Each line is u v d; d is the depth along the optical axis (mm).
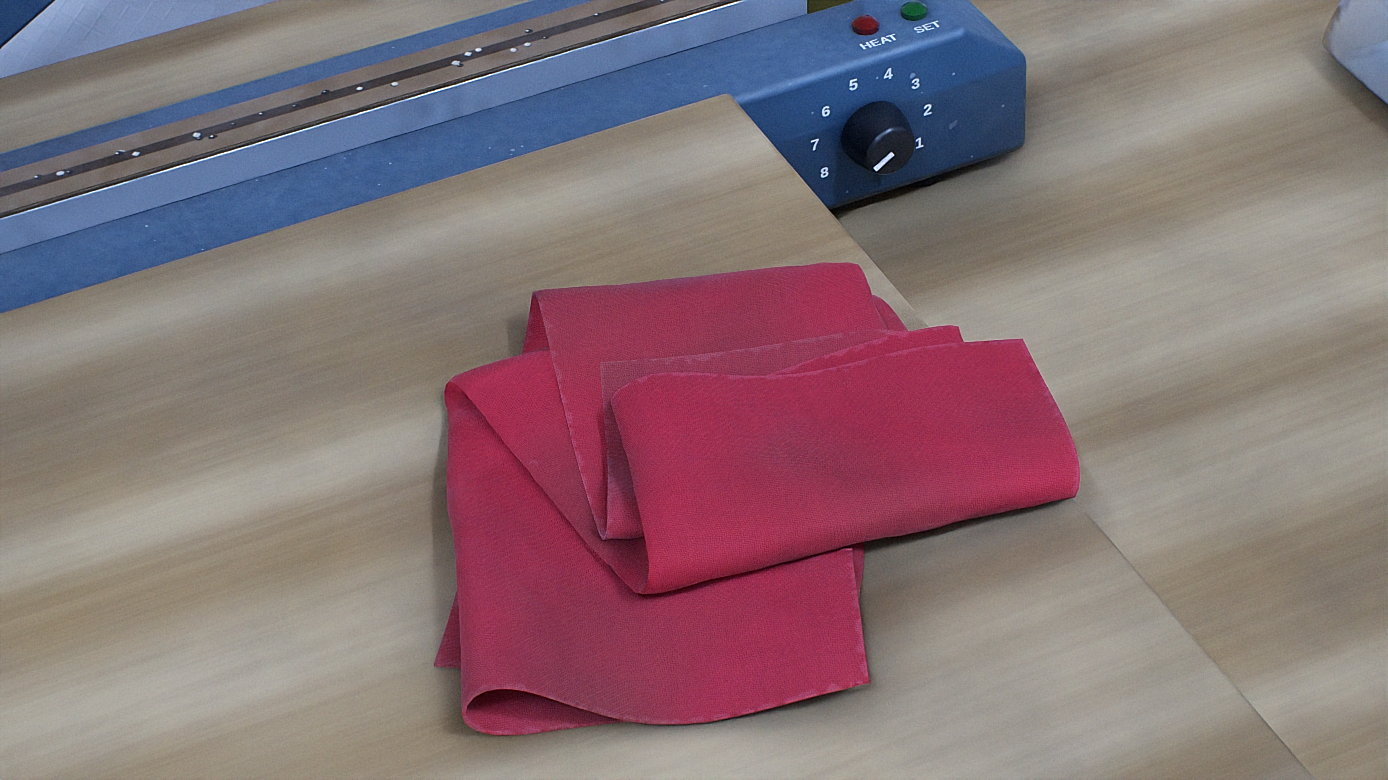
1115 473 904
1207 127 1040
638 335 817
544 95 963
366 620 762
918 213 1010
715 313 820
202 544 788
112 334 860
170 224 920
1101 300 969
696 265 870
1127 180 1018
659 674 737
